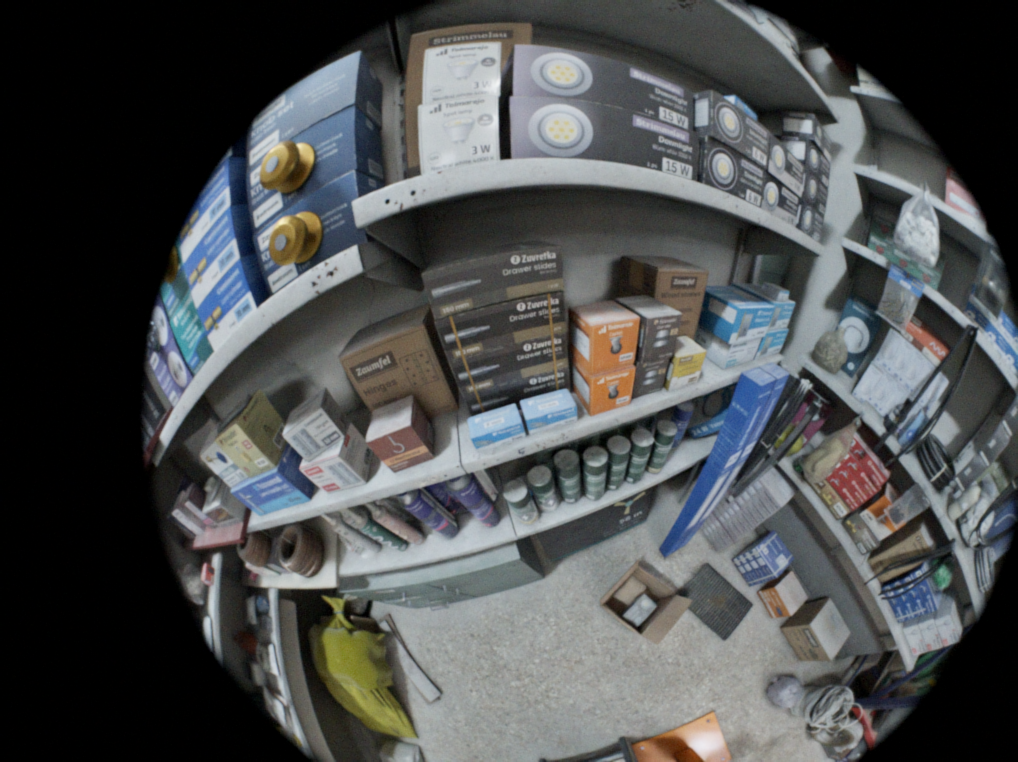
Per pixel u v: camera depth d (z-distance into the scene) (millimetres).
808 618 690
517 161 140
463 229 358
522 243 357
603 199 399
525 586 1199
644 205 433
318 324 308
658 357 421
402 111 116
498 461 402
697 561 1278
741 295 511
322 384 387
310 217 89
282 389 314
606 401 436
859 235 368
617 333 356
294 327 270
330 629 468
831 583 737
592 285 562
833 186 340
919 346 252
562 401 418
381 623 822
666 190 203
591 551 1370
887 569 291
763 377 534
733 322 459
